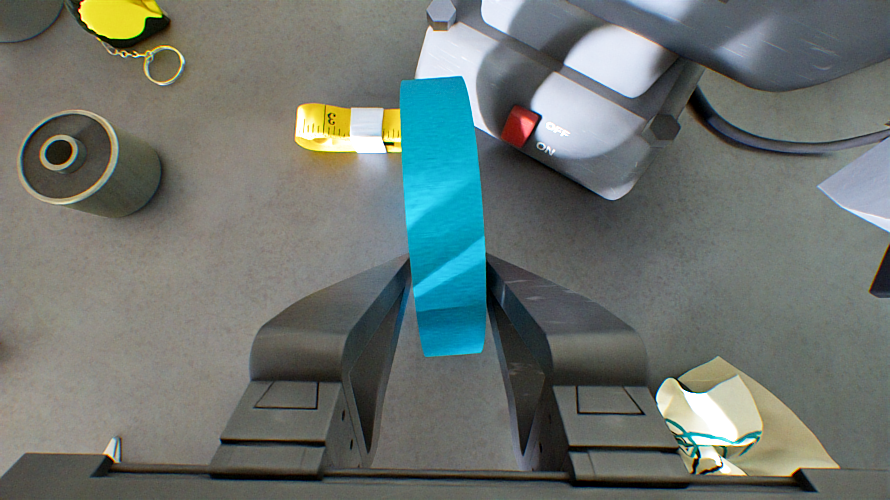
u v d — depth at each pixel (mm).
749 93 250
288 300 231
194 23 263
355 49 258
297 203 241
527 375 106
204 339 228
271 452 61
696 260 233
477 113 228
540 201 240
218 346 227
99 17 234
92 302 232
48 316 231
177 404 222
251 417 66
